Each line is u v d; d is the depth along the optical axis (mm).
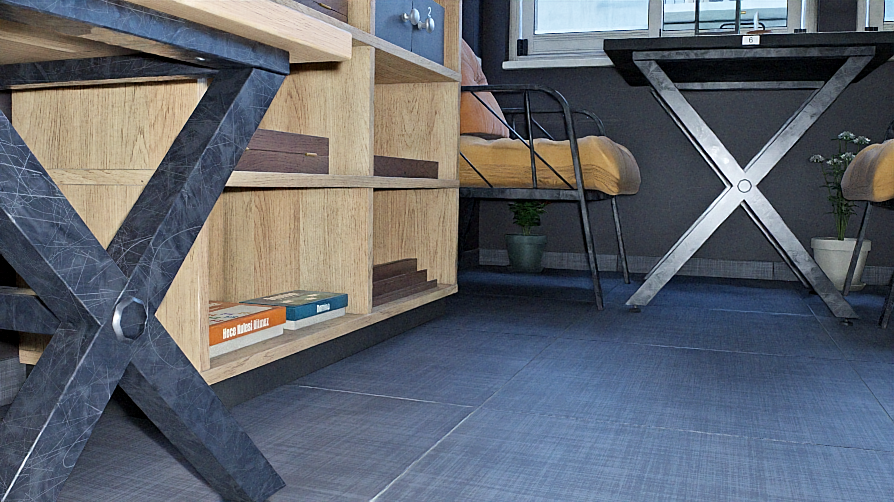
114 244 601
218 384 1120
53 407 510
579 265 3220
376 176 1533
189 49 622
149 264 592
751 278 2992
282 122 1556
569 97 3185
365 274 1519
